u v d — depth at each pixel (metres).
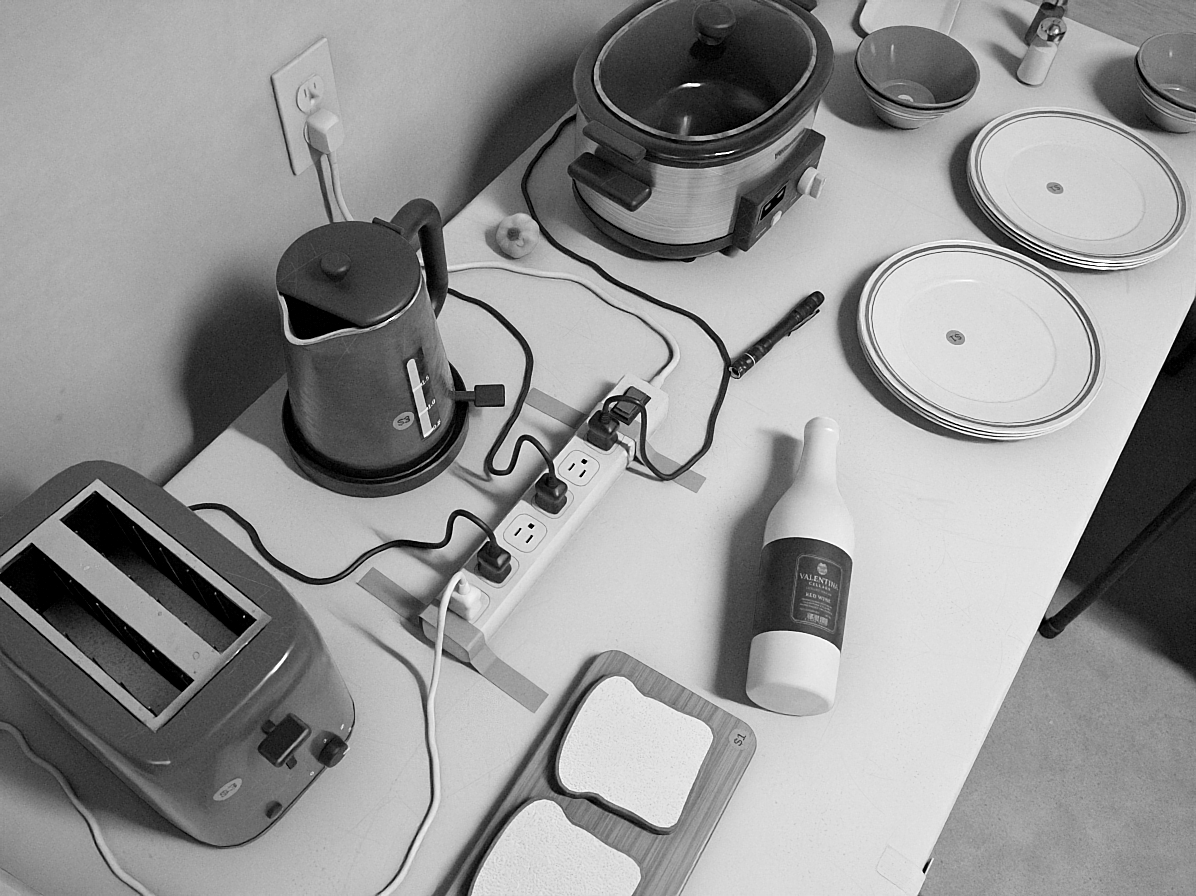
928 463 1.083
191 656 0.729
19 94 0.743
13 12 0.709
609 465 1.019
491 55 1.231
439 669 0.906
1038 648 1.792
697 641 0.964
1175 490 1.981
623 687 0.904
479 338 1.136
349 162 1.105
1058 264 1.246
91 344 0.923
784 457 1.077
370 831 0.858
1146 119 1.397
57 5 0.734
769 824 0.880
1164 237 1.239
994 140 1.317
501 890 0.811
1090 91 1.422
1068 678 1.766
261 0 0.890
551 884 0.815
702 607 0.982
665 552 1.011
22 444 0.913
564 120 1.321
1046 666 1.775
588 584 0.988
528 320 1.153
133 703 0.710
